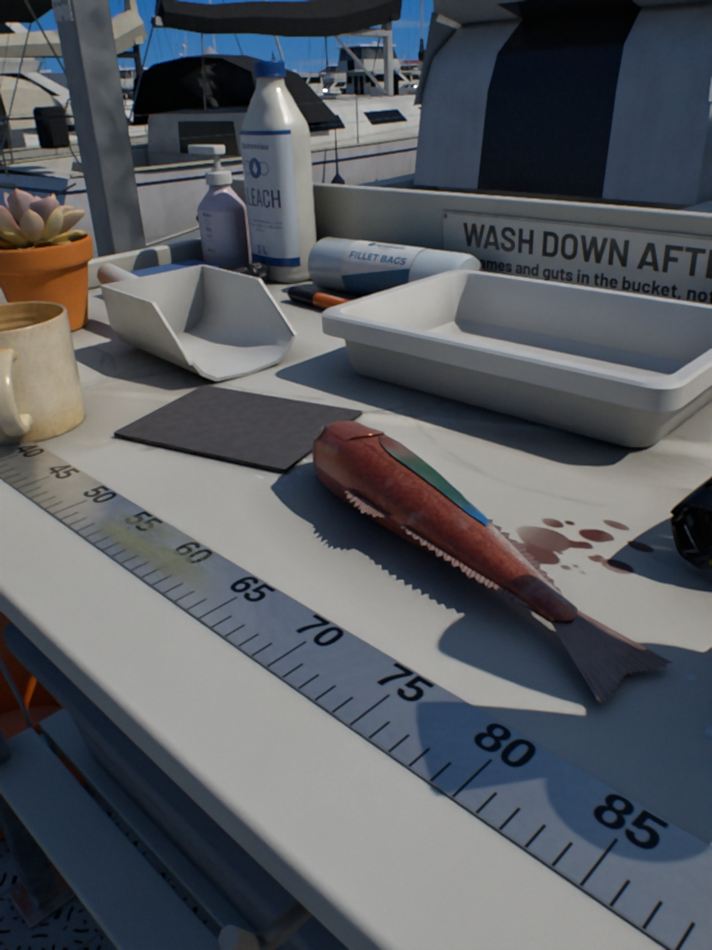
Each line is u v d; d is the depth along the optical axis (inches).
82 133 45.95
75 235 31.12
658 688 12.12
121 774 36.57
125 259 39.80
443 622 13.85
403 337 22.58
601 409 19.59
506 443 20.49
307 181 36.40
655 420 19.07
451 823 10.08
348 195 37.05
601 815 10.01
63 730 43.00
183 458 20.49
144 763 29.48
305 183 36.34
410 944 8.65
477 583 14.88
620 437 19.61
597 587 14.59
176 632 13.91
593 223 28.80
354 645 13.30
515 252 31.53
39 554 16.47
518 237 31.18
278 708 12.10
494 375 21.44
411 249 32.47
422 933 8.76
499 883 9.28
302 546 16.34
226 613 14.26
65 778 39.93
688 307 23.92
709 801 10.18
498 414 22.27
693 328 23.96
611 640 12.72
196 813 27.33
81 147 46.59
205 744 11.48
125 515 17.73
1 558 16.39
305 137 35.56
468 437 20.93
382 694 12.20
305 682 12.52
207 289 30.36
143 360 28.16
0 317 23.13
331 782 10.76
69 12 42.30
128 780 35.99
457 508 15.03
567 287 26.53
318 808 10.38
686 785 10.43
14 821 42.63
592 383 18.92
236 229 39.96
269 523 17.25
